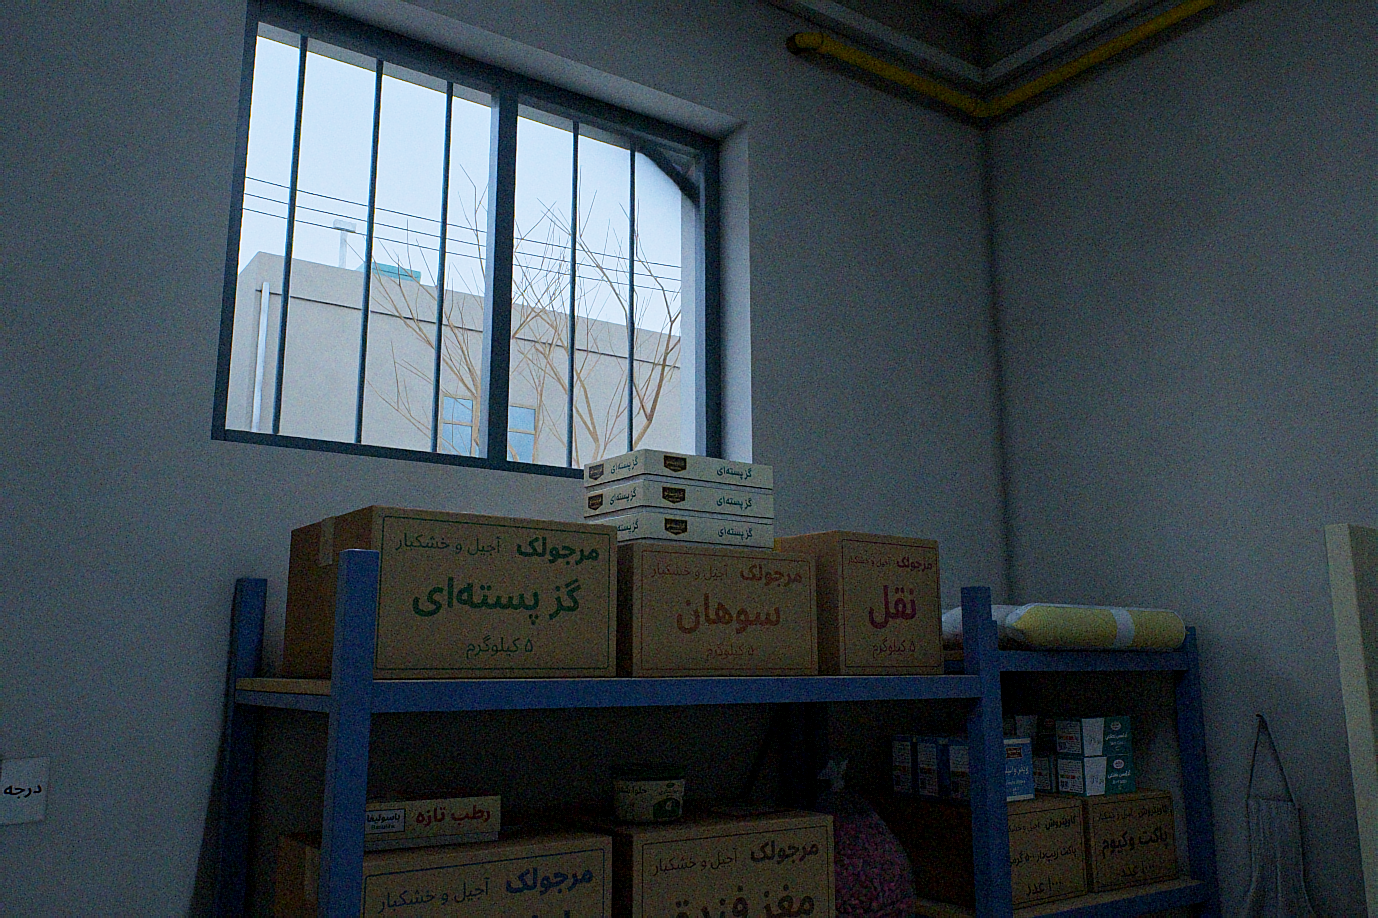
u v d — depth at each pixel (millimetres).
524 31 2035
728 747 2043
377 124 2047
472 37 2010
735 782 2039
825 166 2437
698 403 2288
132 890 1460
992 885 1671
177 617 1543
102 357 1541
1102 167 2487
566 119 2312
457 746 1746
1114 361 2407
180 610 1547
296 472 1669
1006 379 2646
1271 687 2054
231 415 1741
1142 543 2304
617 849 1472
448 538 1330
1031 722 2182
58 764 1435
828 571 1694
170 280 1609
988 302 2690
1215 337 2221
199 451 1595
